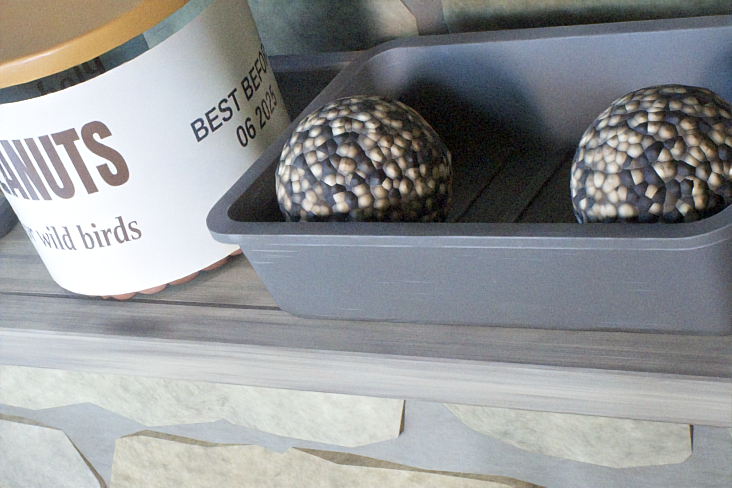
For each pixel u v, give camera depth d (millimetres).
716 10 732
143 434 1121
